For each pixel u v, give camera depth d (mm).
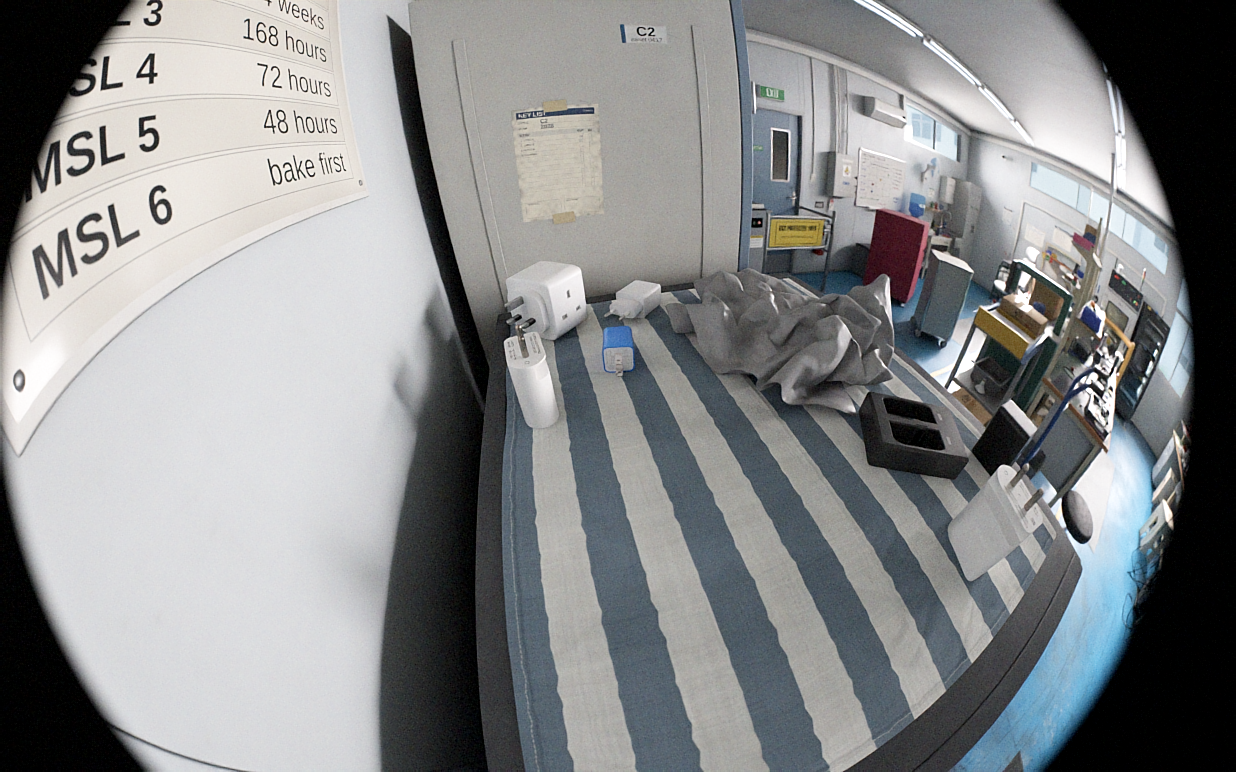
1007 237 2654
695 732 95
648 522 195
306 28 91
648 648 135
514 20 247
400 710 122
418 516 253
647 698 113
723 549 173
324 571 125
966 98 1487
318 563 123
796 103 2571
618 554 180
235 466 89
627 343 303
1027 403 1234
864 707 78
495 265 435
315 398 158
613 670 127
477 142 336
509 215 400
